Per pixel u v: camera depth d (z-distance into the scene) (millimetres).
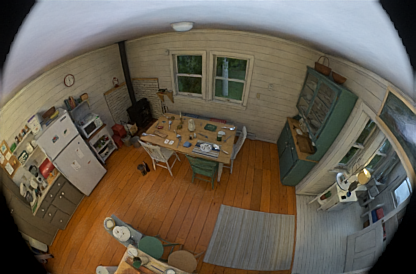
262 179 2353
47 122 984
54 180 1005
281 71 2075
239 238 1504
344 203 1218
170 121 2494
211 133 2272
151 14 591
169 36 2249
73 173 1384
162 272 610
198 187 2246
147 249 928
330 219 1380
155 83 3093
